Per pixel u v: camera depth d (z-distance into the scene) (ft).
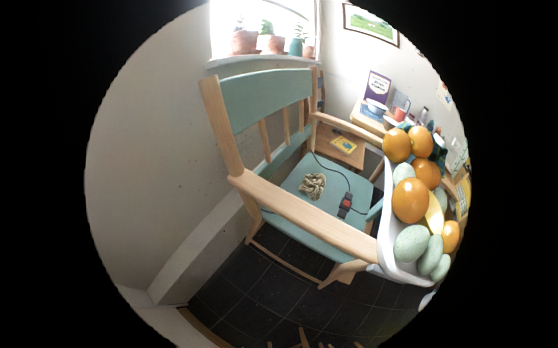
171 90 0.702
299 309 1.784
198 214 1.787
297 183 1.504
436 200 0.425
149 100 0.560
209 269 2.033
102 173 0.316
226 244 2.243
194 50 0.580
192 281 1.620
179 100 0.841
